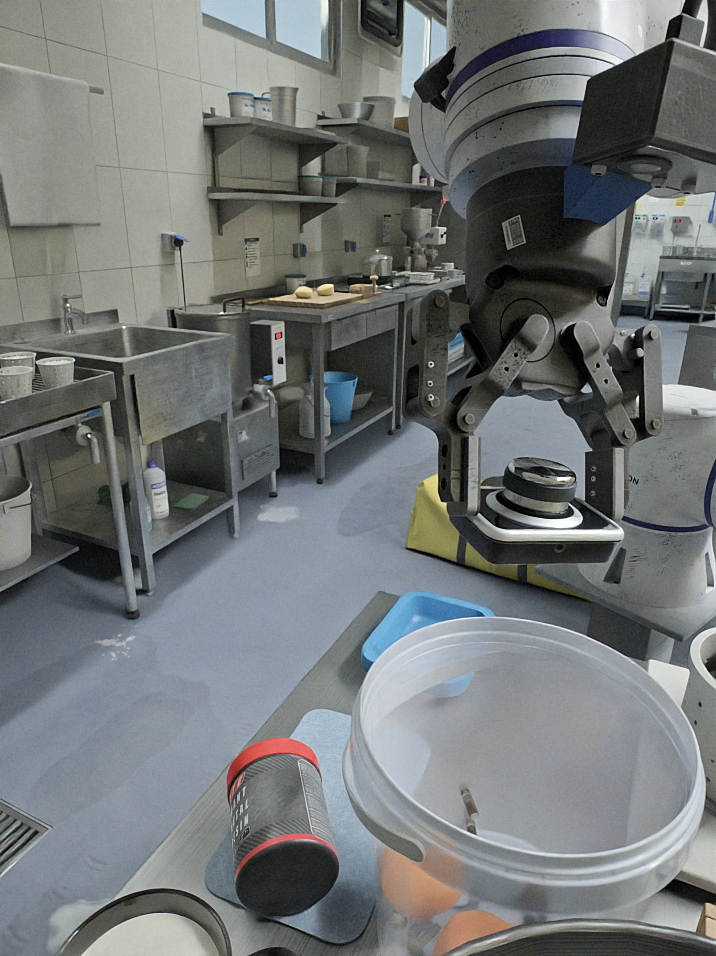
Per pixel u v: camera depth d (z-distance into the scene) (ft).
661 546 3.018
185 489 9.572
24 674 6.710
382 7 14.244
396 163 16.825
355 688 2.279
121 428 7.450
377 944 1.480
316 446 11.260
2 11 7.173
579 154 0.844
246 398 10.574
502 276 1.043
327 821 1.564
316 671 2.362
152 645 7.182
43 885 4.613
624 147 0.769
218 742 5.877
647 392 1.120
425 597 2.654
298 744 1.722
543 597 8.176
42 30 7.624
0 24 7.177
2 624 7.516
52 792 5.352
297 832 1.464
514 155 1.013
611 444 1.108
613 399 1.077
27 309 8.076
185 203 10.221
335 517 10.267
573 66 0.963
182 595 8.127
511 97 0.982
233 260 11.535
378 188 16.149
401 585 8.403
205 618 7.671
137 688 6.531
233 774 1.673
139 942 1.094
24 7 7.385
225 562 8.906
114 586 8.305
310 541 9.505
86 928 1.081
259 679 6.678
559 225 0.987
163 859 1.669
